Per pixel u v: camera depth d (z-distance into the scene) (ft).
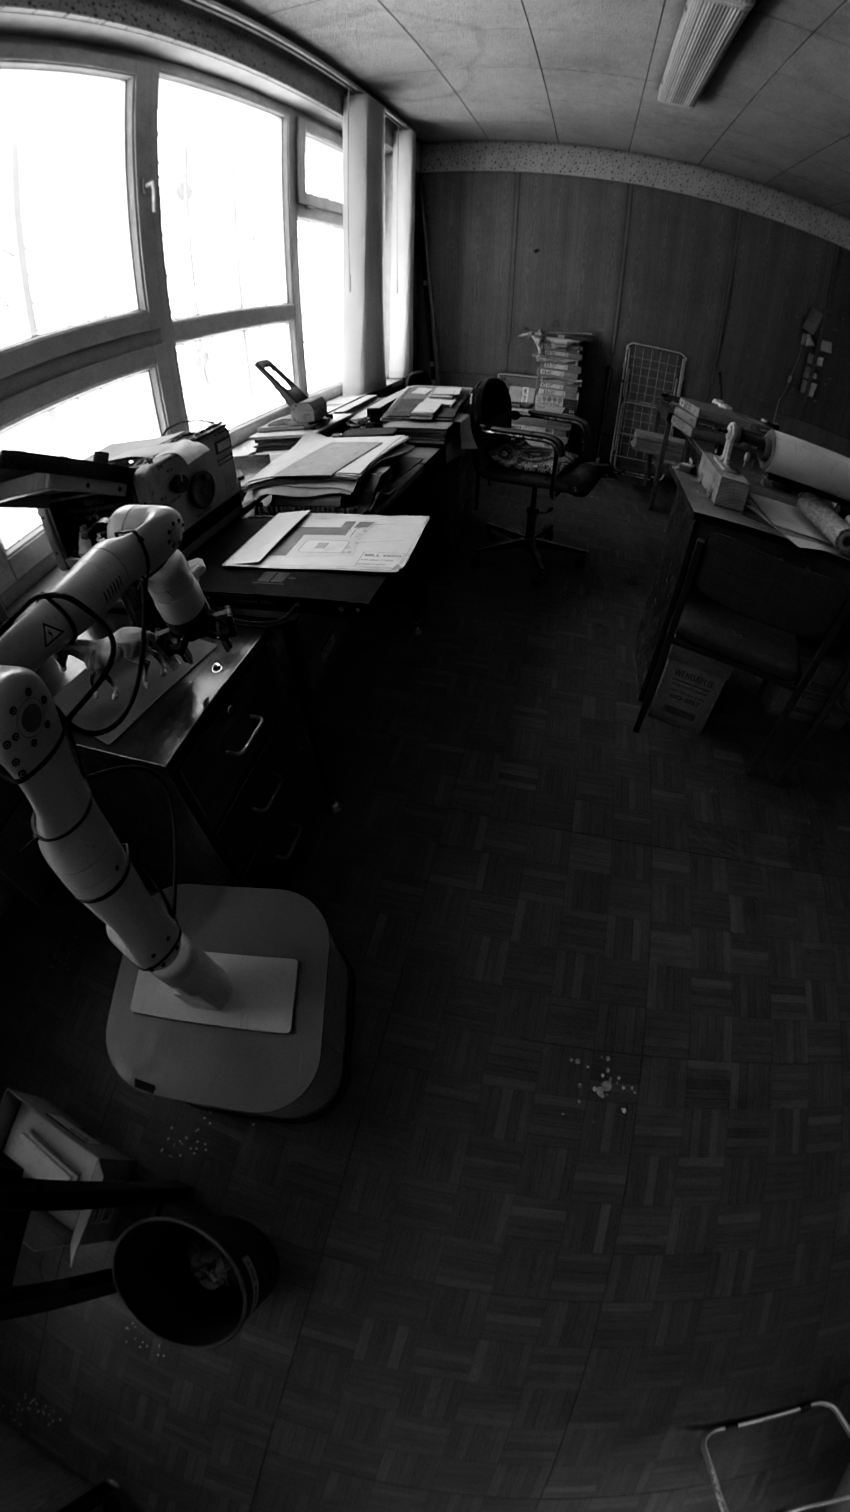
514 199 7.183
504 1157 3.095
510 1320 2.237
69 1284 1.334
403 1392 1.796
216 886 3.394
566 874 4.660
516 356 10.643
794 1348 1.689
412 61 2.469
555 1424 1.570
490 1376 1.910
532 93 3.449
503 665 6.554
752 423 6.445
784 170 3.999
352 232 5.594
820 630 3.894
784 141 2.895
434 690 6.207
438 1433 1.535
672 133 4.049
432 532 8.534
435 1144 3.153
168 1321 1.587
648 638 6.015
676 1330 2.051
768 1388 1.471
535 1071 3.529
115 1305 1.898
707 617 4.888
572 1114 3.301
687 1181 2.883
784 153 3.319
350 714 5.914
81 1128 2.756
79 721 2.626
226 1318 1.863
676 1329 2.057
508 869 4.685
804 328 7.772
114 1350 1.595
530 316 9.701
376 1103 3.338
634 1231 2.662
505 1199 2.882
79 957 3.836
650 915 4.394
